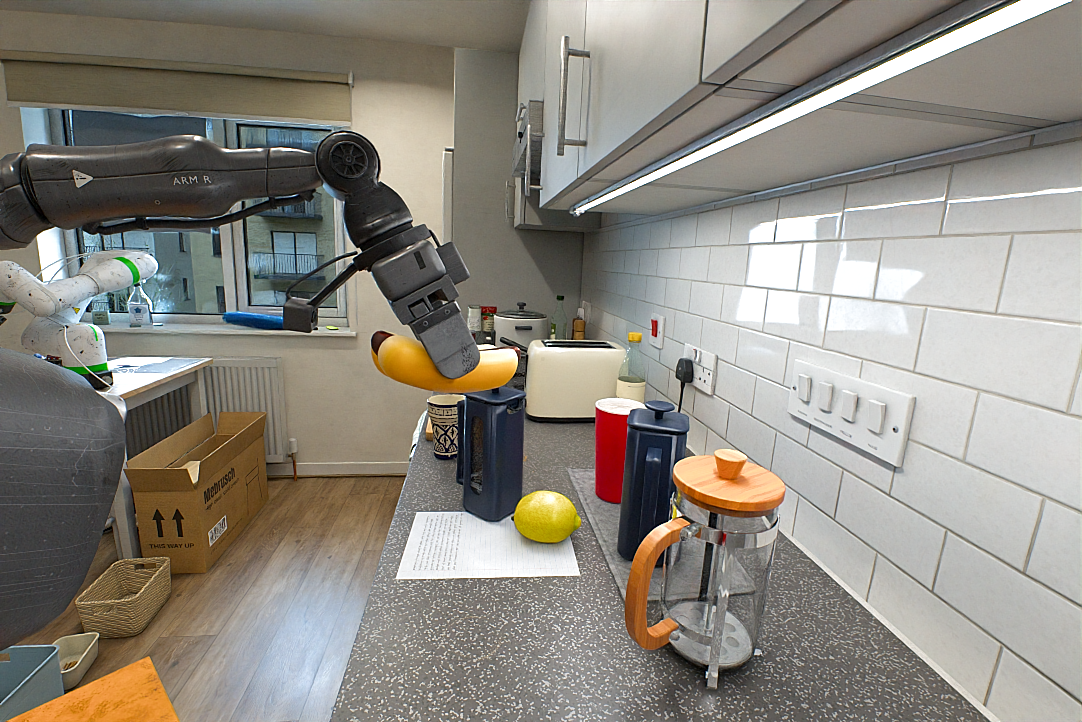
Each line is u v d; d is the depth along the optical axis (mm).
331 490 2693
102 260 2050
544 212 1874
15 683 1282
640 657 502
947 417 494
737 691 465
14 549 62
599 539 711
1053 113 371
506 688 458
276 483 2740
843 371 640
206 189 347
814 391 682
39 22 2223
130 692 636
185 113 2354
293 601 1819
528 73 1624
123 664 1491
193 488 1868
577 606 575
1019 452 425
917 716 441
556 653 503
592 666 488
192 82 2355
